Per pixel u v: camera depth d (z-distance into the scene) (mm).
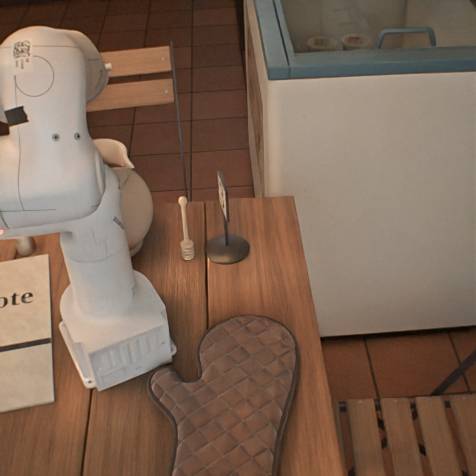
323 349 1904
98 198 593
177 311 990
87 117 2923
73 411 863
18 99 547
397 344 1906
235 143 2717
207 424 809
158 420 849
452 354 1869
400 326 1861
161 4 3869
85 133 576
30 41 546
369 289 1766
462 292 1792
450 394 1768
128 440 828
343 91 1406
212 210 1166
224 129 2800
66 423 849
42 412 863
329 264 1704
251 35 1895
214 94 3028
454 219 1634
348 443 1672
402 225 1638
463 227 1652
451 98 1427
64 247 818
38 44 546
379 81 1395
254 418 813
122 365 878
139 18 3727
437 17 1944
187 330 962
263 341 905
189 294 1016
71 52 560
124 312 880
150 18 3719
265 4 1617
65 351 940
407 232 1652
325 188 1558
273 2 1652
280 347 896
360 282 1748
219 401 834
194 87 3086
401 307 1814
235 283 1030
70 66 556
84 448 824
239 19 3250
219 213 1159
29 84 544
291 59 1387
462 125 1470
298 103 1418
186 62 3283
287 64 1371
